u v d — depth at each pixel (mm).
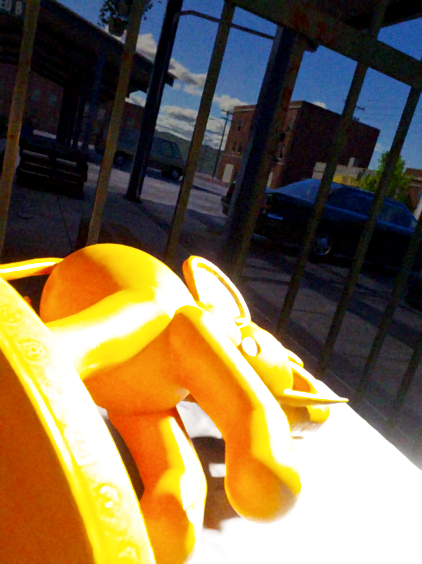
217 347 213
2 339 125
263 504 166
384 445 363
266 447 177
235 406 198
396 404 1042
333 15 8591
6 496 123
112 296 209
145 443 223
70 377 129
